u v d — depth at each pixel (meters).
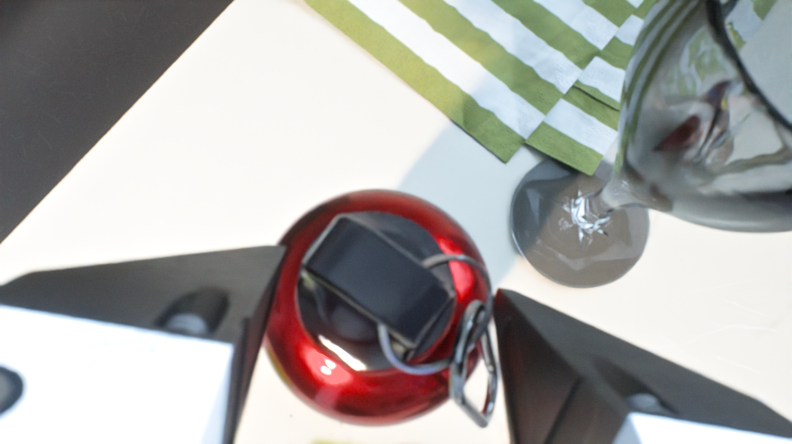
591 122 0.301
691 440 0.072
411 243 0.129
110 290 0.083
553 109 0.302
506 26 0.307
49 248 0.282
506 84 0.302
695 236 0.292
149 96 0.299
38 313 0.070
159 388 0.061
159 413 0.059
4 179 0.606
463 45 0.305
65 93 0.633
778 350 0.283
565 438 0.091
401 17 0.307
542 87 0.302
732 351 0.282
